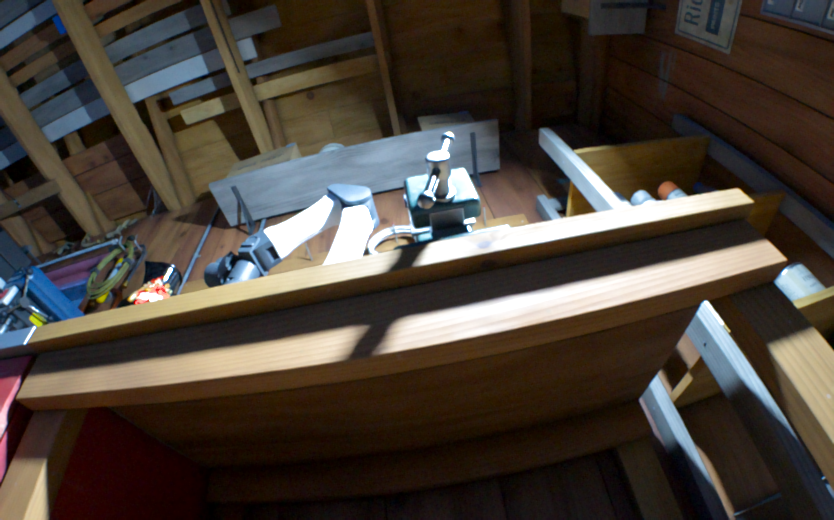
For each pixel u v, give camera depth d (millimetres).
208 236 1793
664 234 411
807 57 644
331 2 1856
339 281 413
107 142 1900
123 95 1694
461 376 586
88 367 413
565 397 705
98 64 1488
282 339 398
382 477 771
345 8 1877
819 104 654
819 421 245
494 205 1550
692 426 768
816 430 248
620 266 389
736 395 511
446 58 2034
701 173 1211
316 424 666
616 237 407
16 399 390
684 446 689
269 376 373
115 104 1628
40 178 1953
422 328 378
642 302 353
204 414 613
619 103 1651
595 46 1667
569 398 712
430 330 375
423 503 785
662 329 572
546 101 2078
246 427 660
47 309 1142
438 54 2022
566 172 1106
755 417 464
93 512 476
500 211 1514
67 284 1925
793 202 778
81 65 1553
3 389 404
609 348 588
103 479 523
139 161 1855
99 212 2194
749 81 864
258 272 755
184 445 719
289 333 403
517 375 608
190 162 2218
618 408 778
